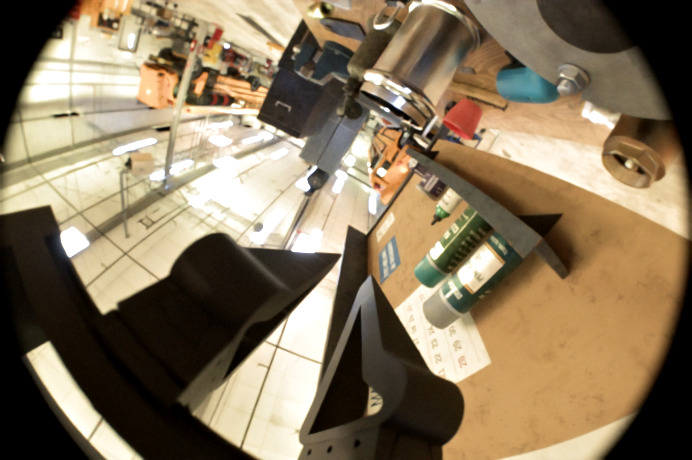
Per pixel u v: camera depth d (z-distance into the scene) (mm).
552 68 91
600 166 1037
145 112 9188
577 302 161
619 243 133
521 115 339
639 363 70
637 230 114
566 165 1552
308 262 74
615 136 90
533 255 258
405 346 58
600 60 54
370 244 1085
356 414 58
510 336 231
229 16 3156
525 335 209
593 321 133
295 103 1654
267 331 67
